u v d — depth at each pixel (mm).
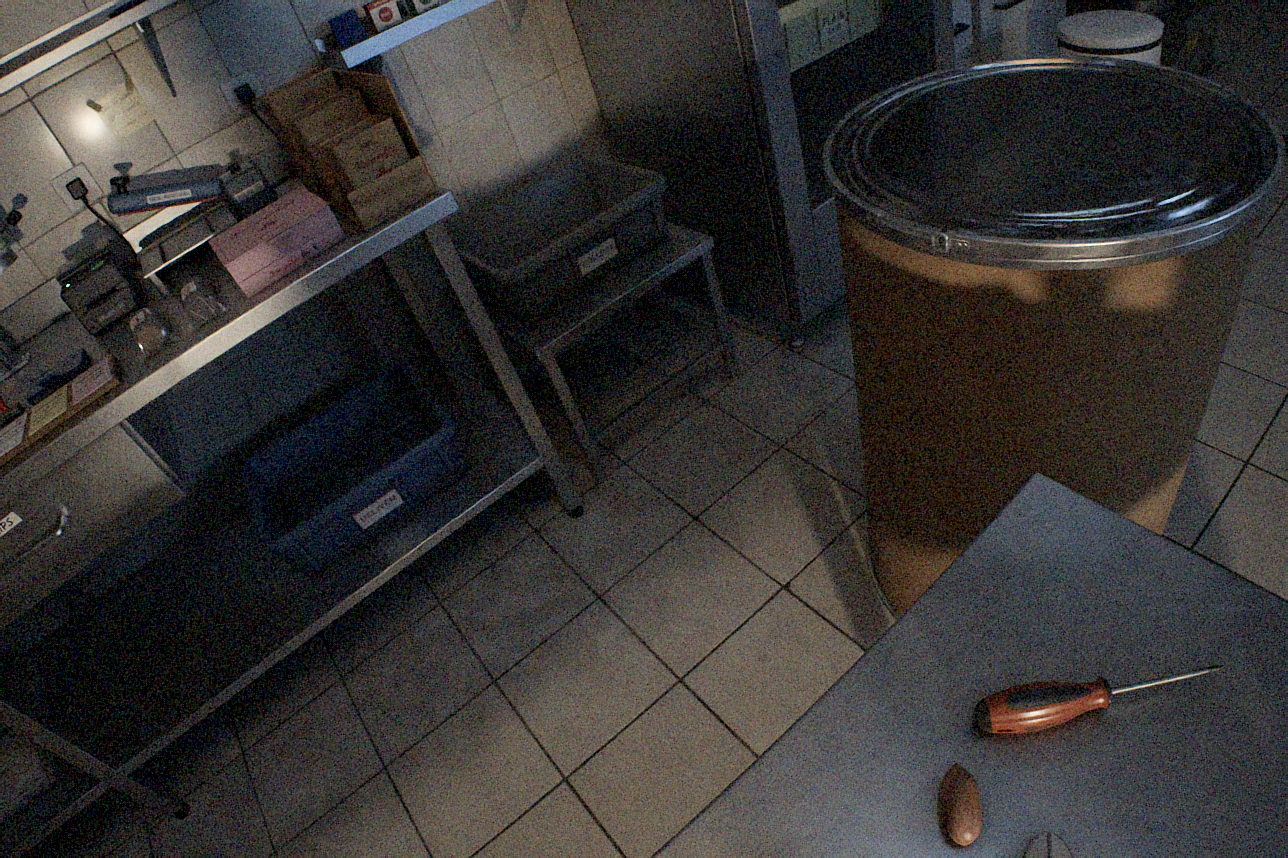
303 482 1831
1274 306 1719
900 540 1230
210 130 1516
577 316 1669
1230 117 790
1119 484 922
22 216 1220
